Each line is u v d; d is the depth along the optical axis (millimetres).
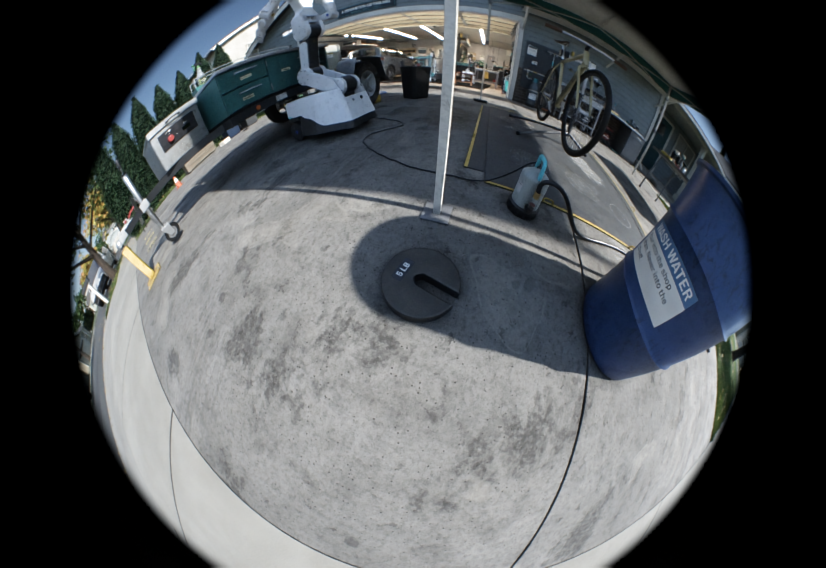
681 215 104
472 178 794
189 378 364
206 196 1003
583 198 793
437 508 262
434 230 633
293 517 209
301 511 228
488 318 490
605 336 356
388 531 222
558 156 1072
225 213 792
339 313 503
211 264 607
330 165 893
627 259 318
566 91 660
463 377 423
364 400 401
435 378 425
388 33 3603
